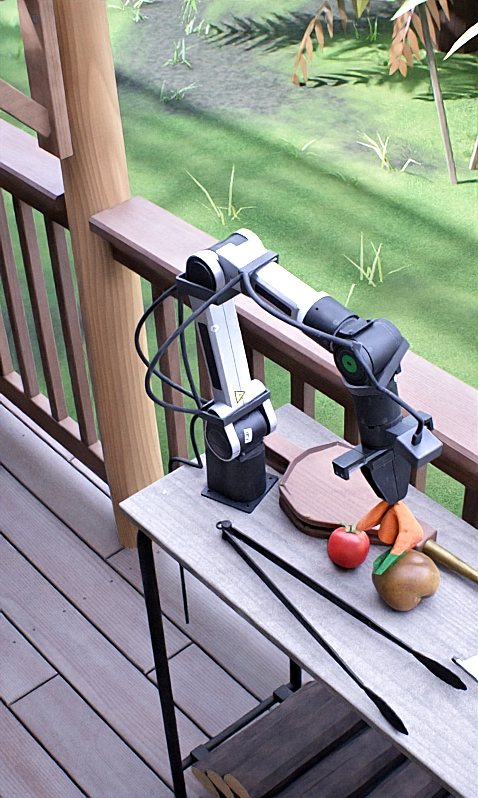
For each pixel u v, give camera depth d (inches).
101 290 94.40
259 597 64.50
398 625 62.34
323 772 80.20
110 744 95.87
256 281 58.56
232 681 100.29
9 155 97.85
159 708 98.49
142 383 100.88
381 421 56.70
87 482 120.99
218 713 97.75
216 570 66.25
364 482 69.00
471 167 171.94
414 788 78.77
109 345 97.66
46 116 83.59
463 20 206.09
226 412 66.03
